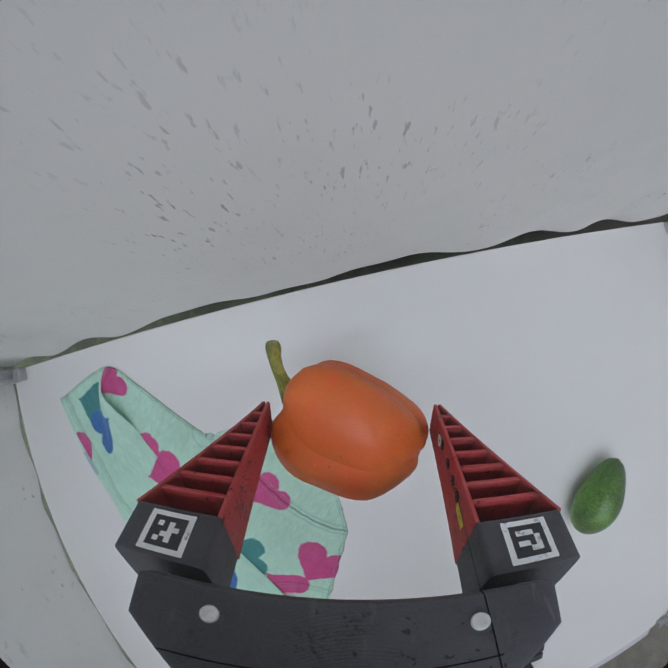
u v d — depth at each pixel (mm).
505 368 349
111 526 358
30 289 162
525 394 347
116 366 367
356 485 158
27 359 1136
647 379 339
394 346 355
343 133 116
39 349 321
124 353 367
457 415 349
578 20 56
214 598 70
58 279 166
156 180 105
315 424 159
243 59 66
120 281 209
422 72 87
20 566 259
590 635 315
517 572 79
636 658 458
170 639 56
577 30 60
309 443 161
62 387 369
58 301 203
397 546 344
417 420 179
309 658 56
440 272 357
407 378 353
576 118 107
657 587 312
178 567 85
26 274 141
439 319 355
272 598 72
